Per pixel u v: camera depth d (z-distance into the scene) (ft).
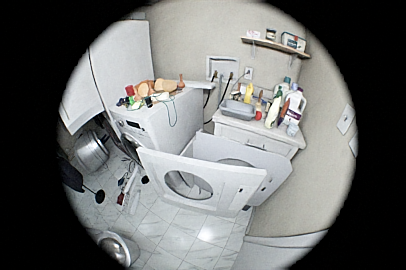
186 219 3.065
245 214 3.153
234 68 3.129
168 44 2.954
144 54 2.780
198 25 2.169
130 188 3.672
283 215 1.413
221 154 2.280
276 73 2.410
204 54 2.911
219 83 3.363
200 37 2.493
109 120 2.910
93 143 3.294
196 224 2.949
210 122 4.832
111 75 2.074
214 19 1.884
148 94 2.410
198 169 1.936
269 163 1.897
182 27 2.326
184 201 3.108
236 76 3.050
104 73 1.813
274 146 2.019
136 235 2.323
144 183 3.955
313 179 1.047
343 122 0.578
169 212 3.203
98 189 3.261
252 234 2.166
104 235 1.193
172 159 1.975
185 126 3.115
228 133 2.349
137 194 3.364
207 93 3.936
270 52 2.063
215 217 3.141
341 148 0.601
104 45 1.262
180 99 2.473
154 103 2.134
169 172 3.053
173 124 2.543
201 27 2.206
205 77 3.513
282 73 2.311
